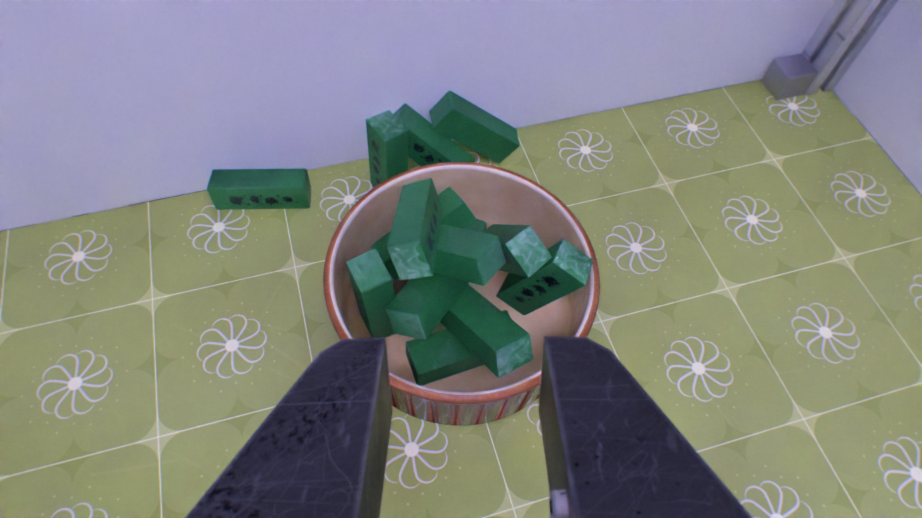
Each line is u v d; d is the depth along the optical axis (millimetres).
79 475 506
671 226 651
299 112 606
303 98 593
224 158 629
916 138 672
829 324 596
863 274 627
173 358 560
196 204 650
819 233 652
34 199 603
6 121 523
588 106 722
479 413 504
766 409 550
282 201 639
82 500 496
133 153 590
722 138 718
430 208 510
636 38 651
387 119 591
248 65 544
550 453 140
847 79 741
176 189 646
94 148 573
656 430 125
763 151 709
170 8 481
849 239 649
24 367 552
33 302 586
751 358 575
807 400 556
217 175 629
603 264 625
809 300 609
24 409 533
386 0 529
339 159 678
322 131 636
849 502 511
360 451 121
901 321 600
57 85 509
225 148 618
